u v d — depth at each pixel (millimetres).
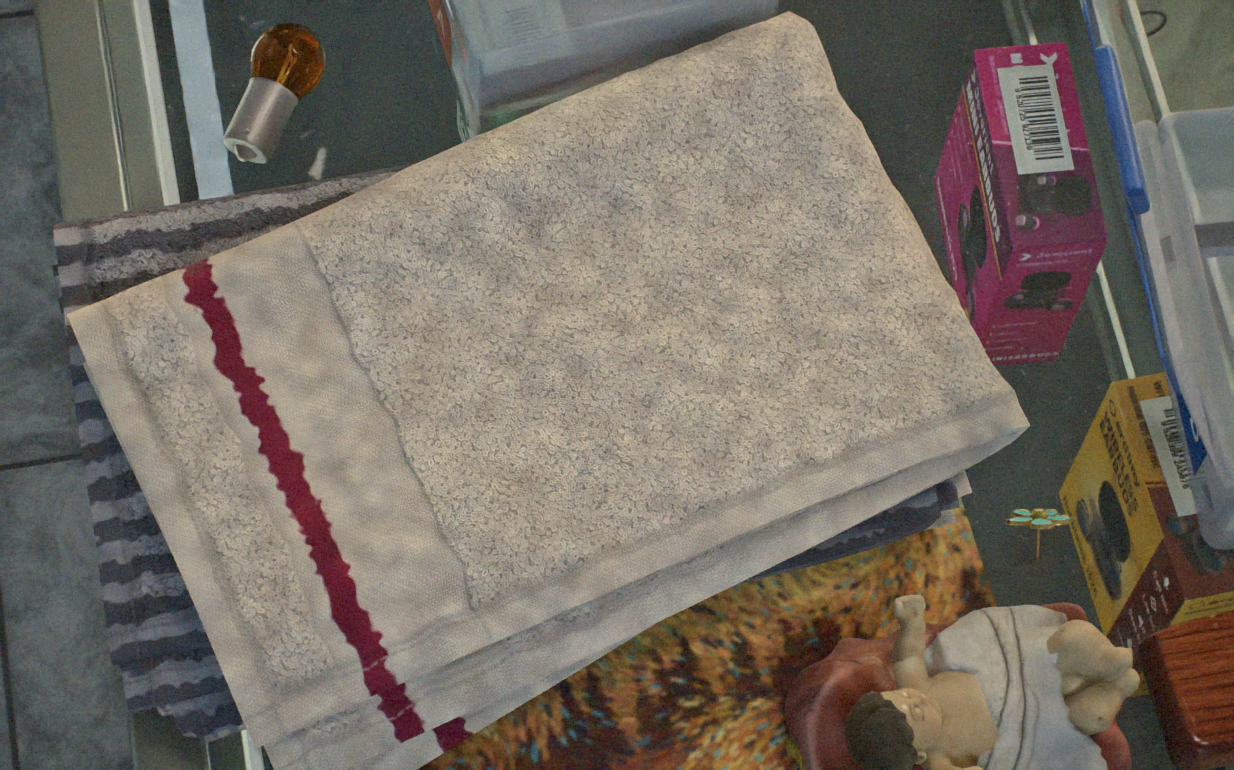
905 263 866
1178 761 834
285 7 1466
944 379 852
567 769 834
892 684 826
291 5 1466
